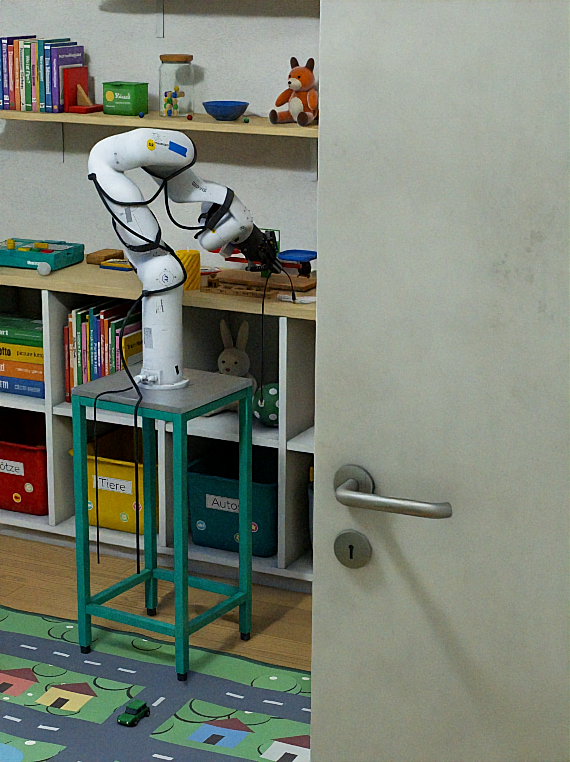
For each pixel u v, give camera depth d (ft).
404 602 6.560
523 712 6.459
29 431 16.534
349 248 6.296
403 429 6.383
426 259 6.179
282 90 14.667
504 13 5.837
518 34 5.834
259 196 15.015
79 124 15.688
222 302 13.923
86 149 15.719
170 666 12.816
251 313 15.261
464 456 6.305
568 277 5.970
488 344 6.157
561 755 6.436
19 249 15.145
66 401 15.126
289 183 14.851
